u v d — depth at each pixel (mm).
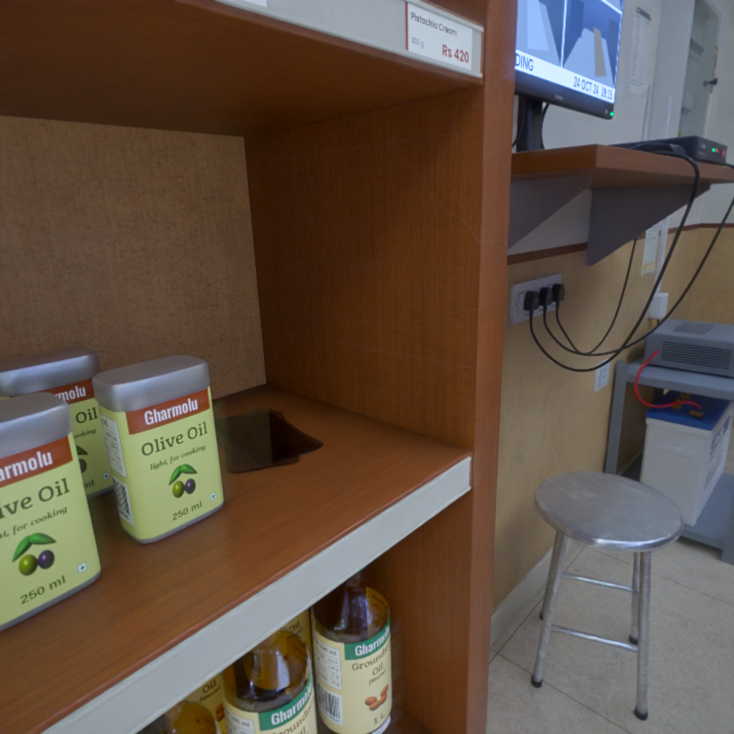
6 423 265
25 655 265
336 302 554
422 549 550
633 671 1311
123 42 266
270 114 468
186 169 556
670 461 1764
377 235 493
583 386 1604
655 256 1928
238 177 603
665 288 2111
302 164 541
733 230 2278
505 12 389
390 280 495
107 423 336
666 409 1778
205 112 449
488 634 566
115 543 354
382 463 453
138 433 330
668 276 2114
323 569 346
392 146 458
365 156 481
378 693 533
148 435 335
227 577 317
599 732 1163
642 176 793
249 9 240
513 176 672
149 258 543
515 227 793
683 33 1517
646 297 1936
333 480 427
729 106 2191
